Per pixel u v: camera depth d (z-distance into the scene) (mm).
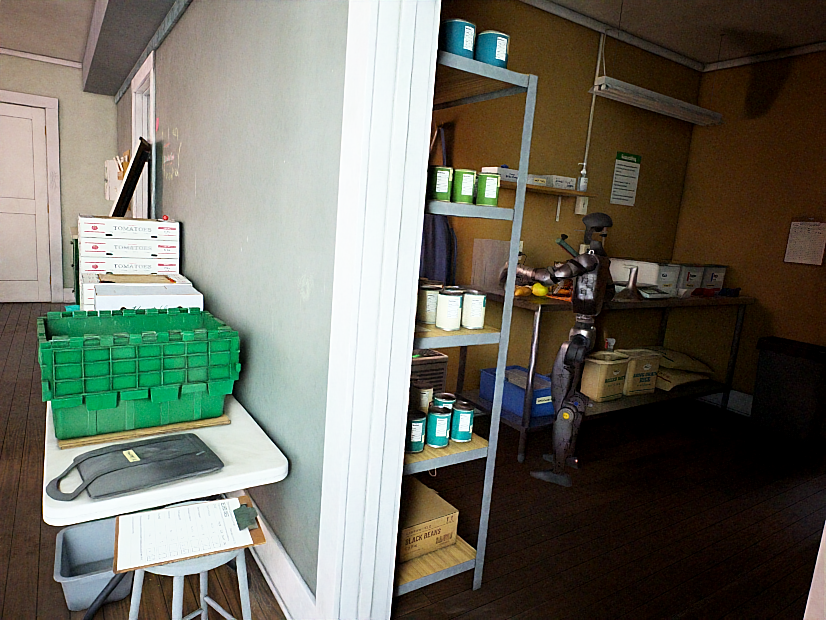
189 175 2801
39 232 5723
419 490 1982
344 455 1302
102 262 2755
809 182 3559
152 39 3579
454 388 3357
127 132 5136
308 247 1493
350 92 1216
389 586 1458
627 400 3399
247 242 1973
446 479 2596
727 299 3614
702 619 1778
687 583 1957
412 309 1332
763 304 3810
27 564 1782
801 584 2005
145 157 3614
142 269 2860
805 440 3394
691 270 3705
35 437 2691
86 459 1438
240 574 1322
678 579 1976
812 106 3534
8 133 5444
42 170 5639
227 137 2166
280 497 1740
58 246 5818
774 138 3725
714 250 4085
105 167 5699
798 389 3404
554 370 2577
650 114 3892
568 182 3281
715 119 3505
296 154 1550
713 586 1952
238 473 1502
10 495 2171
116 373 1584
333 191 1349
